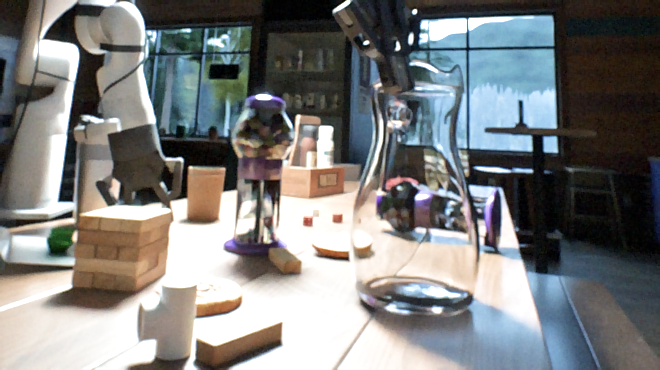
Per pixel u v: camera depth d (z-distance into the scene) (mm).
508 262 721
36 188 916
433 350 401
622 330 1289
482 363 381
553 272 3653
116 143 747
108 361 357
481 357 392
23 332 400
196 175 953
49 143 938
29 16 911
